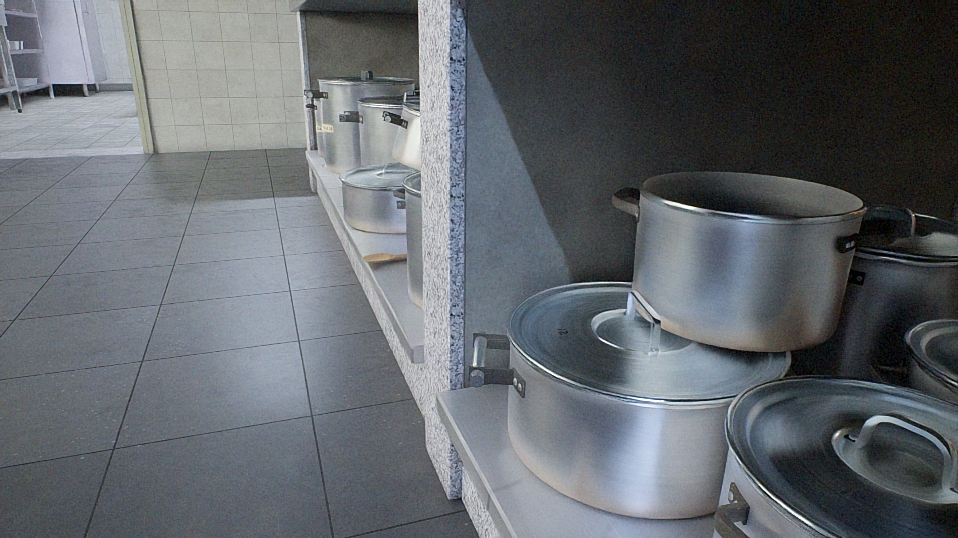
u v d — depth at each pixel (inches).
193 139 140.23
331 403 43.26
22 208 91.91
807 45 32.20
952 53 35.66
